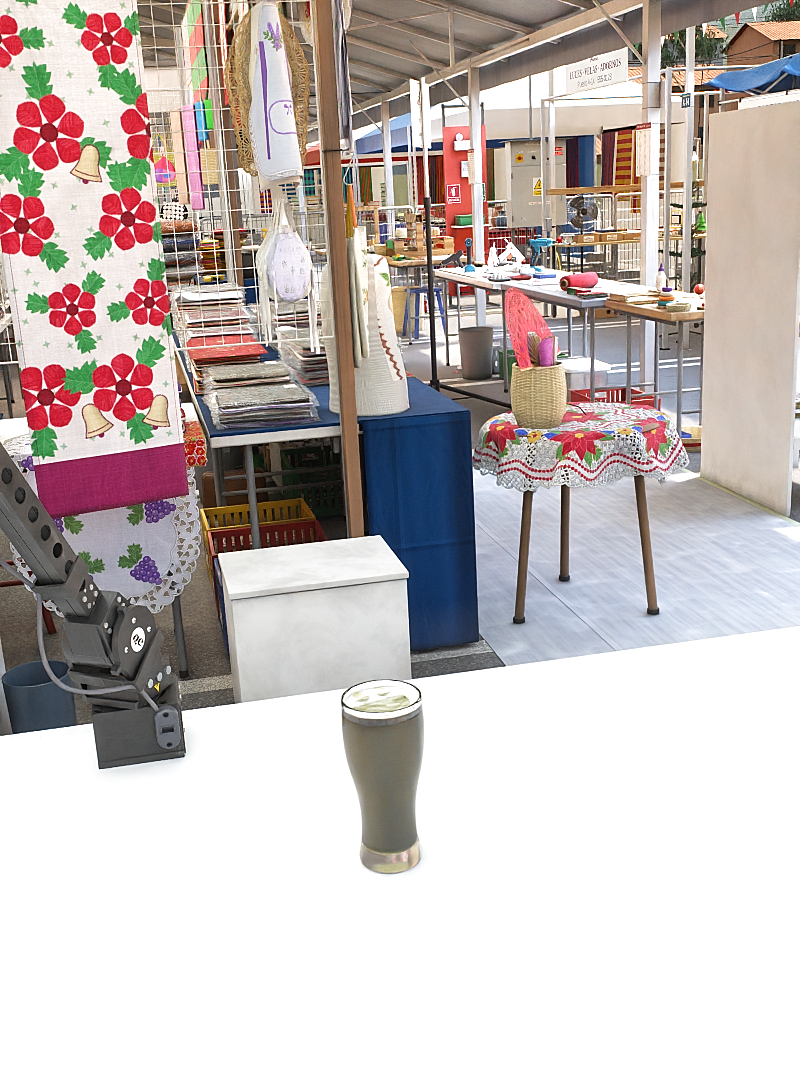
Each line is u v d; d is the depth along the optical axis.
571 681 1.455
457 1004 0.894
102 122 2.710
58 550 1.187
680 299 6.043
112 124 2.722
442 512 3.470
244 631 2.923
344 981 0.927
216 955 0.967
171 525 3.276
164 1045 0.868
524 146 13.147
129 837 1.154
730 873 1.042
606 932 0.970
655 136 6.826
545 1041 0.851
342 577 2.955
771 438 4.840
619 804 1.166
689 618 3.760
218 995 0.919
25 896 1.065
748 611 3.792
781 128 4.510
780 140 4.526
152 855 1.120
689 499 5.119
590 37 8.097
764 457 4.912
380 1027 0.874
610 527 4.775
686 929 0.968
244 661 2.944
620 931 0.970
